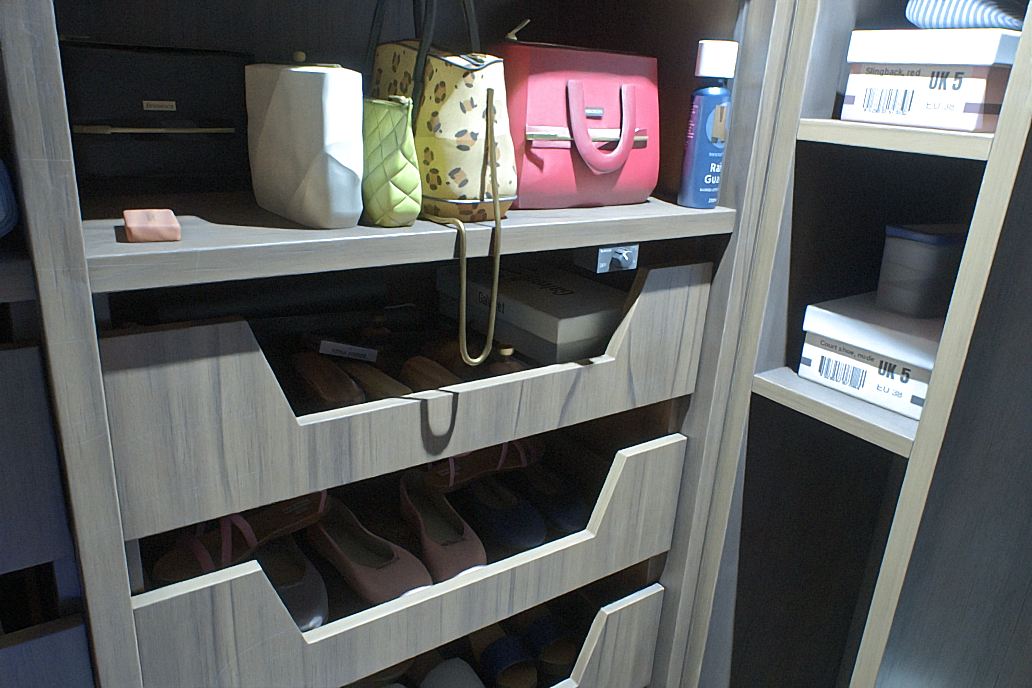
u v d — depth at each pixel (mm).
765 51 922
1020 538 1132
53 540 646
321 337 980
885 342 945
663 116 1069
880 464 1373
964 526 980
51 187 539
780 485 1191
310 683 855
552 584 1046
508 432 911
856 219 1083
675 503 1155
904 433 898
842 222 1065
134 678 694
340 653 867
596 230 862
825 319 1005
